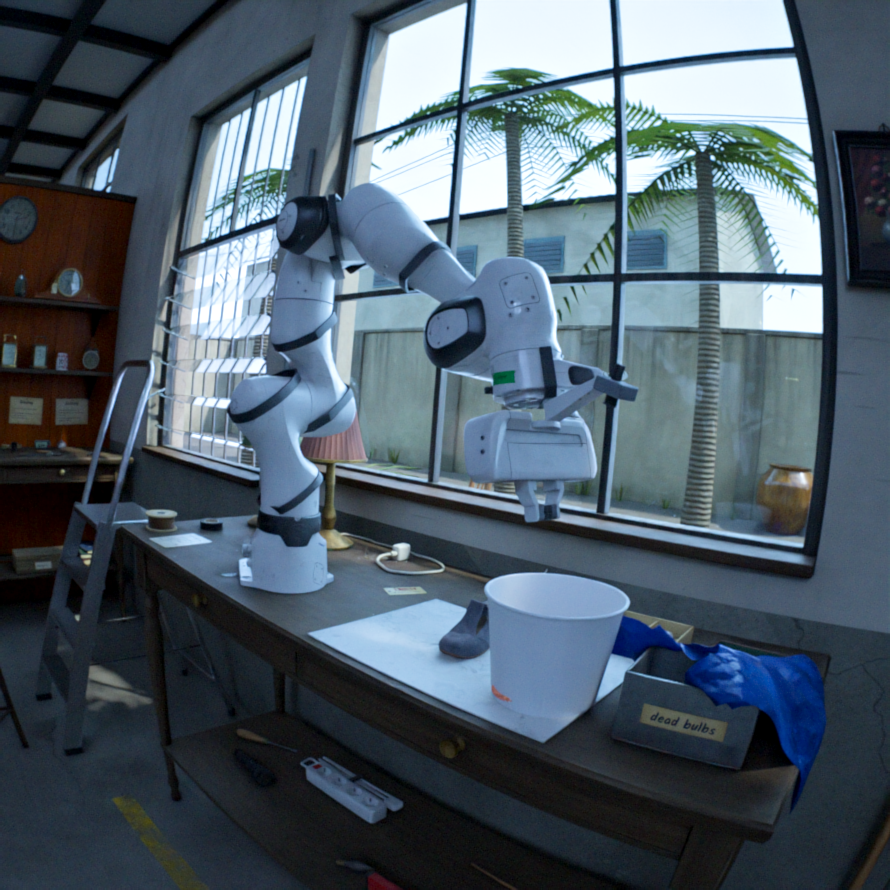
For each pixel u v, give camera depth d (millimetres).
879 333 814
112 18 2405
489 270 723
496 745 619
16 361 2522
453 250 1530
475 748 694
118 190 3198
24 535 2627
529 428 680
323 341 1064
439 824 1246
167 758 1406
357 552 1398
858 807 769
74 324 2765
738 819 437
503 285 704
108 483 3026
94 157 4038
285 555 1056
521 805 1278
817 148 908
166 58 2876
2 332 2435
